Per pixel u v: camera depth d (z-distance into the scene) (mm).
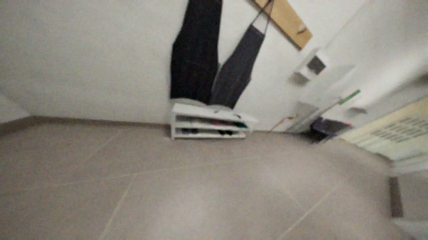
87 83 619
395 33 974
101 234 349
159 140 888
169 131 1065
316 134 2745
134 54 575
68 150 583
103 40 503
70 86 608
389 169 2072
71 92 632
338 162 1622
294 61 906
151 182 550
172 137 901
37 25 422
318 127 2371
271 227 514
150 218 420
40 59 495
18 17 397
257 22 616
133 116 891
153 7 467
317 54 840
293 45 789
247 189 681
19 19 401
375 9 748
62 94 628
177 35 541
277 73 958
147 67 640
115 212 408
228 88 888
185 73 695
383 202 977
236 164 883
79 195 423
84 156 577
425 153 2273
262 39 658
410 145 2772
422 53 1367
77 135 695
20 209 350
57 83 581
